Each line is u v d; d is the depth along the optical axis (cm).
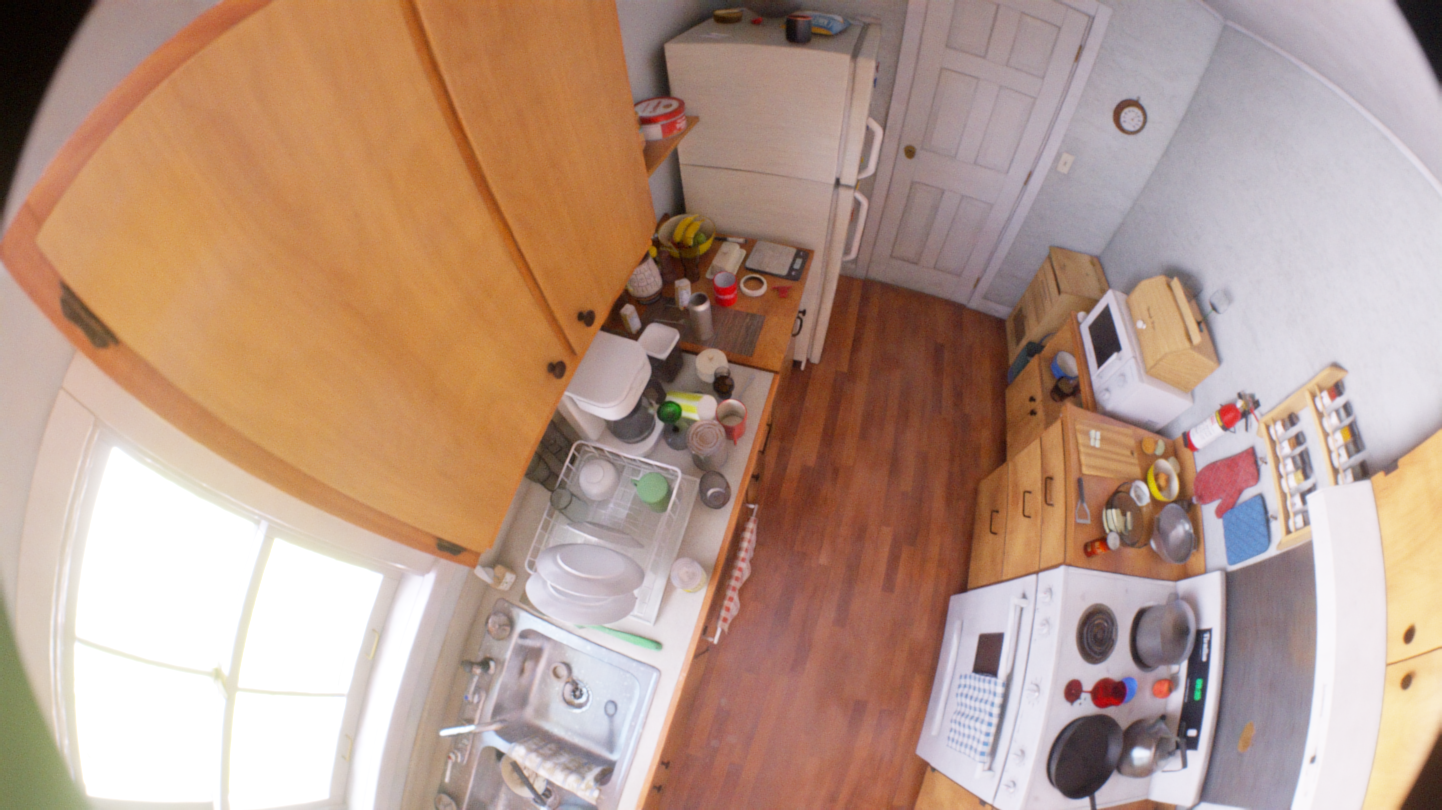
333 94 18.1
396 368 35.9
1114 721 68.9
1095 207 166.8
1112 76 107.0
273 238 18.4
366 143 23.8
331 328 26.8
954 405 228.6
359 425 32.1
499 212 45.9
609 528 98.1
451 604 88.7
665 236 157.8
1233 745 39.8
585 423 109.7
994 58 129.2
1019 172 172.7
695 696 151.7
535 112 43.3
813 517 201.3
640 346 97.7
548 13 36.3
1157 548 92.4
